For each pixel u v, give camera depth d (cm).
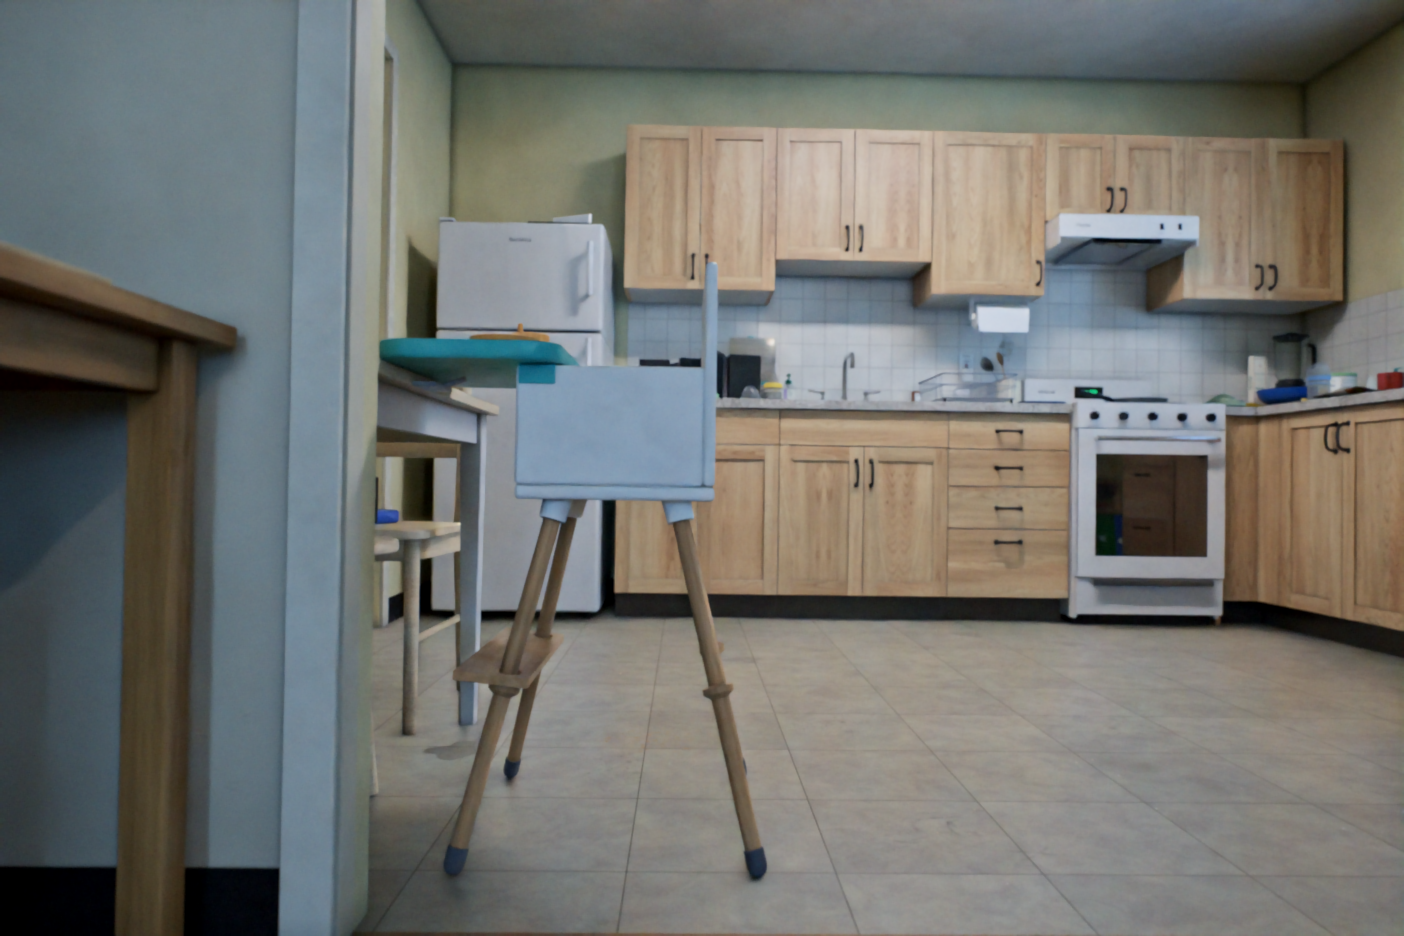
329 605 107.5
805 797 164.1
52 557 108.4
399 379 141.1
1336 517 331.9
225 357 109.1
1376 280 395.6
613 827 148.6
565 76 436.4
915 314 437.6
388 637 321.3
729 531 374.2
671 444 135.9
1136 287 439.8
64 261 108.9
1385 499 309.9
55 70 109.2
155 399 98.2
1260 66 425.8
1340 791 171.6
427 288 399.2
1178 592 371.7
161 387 98.2
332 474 107.7
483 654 145.5
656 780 172.2
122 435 108.7
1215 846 144.3
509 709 223.6
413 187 376.8
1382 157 393.2
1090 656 304.7
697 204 403.4
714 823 151.0
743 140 405.0
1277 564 364.6
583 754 187.8
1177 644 330.6
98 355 88.0
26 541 108.3
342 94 108.4
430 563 410.3
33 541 108.3
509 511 362.1
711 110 437.6
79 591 108.4
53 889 107.5
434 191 407.9
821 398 423.0
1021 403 373.9
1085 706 235.2
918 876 131.7
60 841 107.9
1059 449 376.5
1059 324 438.8
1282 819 156.6
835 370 436.4
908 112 439.4
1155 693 251.2
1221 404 372.7
